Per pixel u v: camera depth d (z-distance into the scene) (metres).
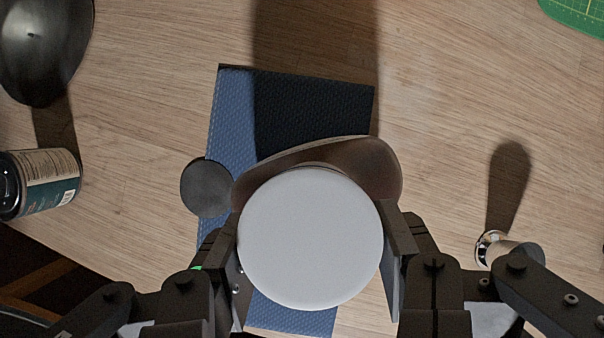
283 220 0.092
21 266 1.340
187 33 0.326
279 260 0.093
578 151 0.316
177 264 0.346
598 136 0.313
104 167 0.341
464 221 0.329
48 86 0.326
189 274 0.077
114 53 0.330
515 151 0.321
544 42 0.308
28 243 1.326
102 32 0.329
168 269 0.347
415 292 0.065
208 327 0.061
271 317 0.344
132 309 0.071
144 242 0.346
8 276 1.351
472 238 0.331
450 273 0.068
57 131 0.341
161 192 0.340
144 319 0.071
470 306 0.065
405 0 0.313
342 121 0.324
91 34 0.329
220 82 0.326
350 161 0.168
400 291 0.082
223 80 0.326
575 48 0.306
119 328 0.067
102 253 0.350
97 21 0.328
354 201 0.091
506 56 0.313
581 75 0.309
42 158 0.280
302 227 0.092
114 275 0.352
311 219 0.092
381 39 0.318
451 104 0.320
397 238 0.087
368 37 0.319
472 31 0.312
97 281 1.319
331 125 0.325
